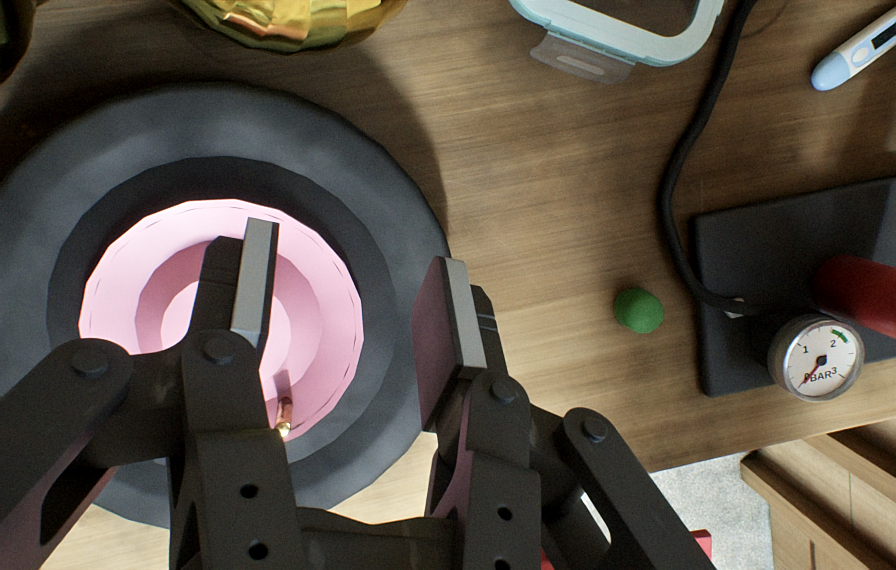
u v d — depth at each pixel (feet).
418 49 1.313
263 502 0.332
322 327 1.255
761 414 1.622
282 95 1.159
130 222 1.142
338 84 1.304
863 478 3.885
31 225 1.135
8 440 0.333
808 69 1.450
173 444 0.416
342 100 1.311
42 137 1.245
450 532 0.381
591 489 0.439
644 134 1.424
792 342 1.379
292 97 1.166
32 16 1.016
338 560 0.345
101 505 1.264
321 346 1.260
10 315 1.162
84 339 0.386
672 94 1.414
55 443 0.339
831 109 1.478
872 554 4.118
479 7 1.315
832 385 1.430
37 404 0.350
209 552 0.307
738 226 1.462
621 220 1.458
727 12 1.395
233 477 0.336
